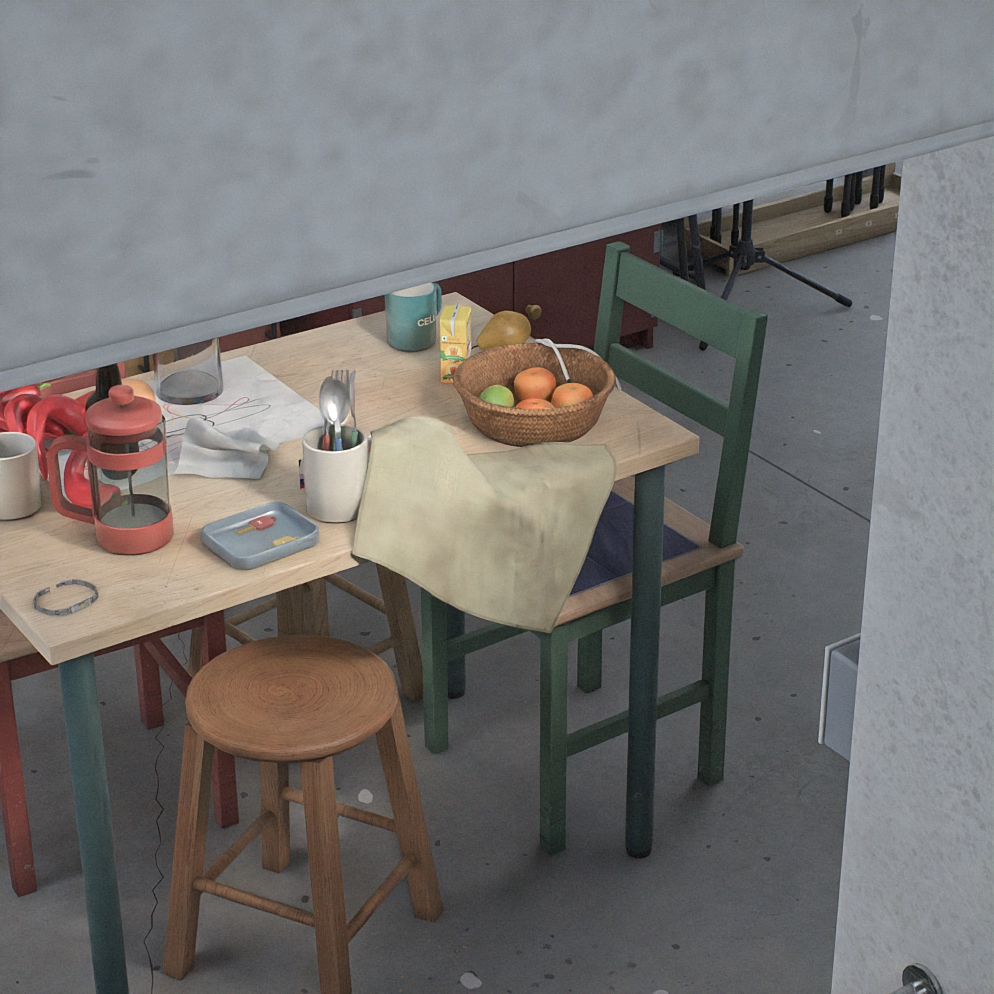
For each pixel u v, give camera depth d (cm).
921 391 143.4
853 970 168.2
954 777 151.3
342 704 297.9
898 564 150.2
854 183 579.3
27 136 16.2
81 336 17.5
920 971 160.0
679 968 316.8
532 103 18.9
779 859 339.4
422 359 329.2
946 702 149.9
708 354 510.2
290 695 300.1
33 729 372.5
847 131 21.5
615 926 325.2
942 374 141.2
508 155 19.1
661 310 338.7
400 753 310.1
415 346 331.0
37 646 260.4
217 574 271.4
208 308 18.1
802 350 511.9
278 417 311.4
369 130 18.0
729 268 550.9
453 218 19.1
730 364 505.1
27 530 281.9
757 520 437.6
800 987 313.1
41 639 258.4
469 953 319.8
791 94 20.7
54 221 16.8
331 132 17.8
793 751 365.4
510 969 316.7
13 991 313.4
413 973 316.0
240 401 316.2
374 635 399.0
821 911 328.2
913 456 145.8
